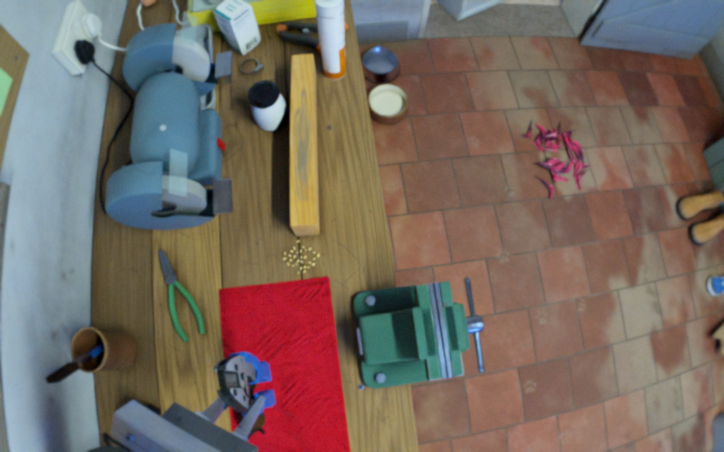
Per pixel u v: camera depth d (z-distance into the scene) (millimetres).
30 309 546
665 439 1400
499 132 1779
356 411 664
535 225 1663
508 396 1481
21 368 496
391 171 1727
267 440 649
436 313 585
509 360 1518
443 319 583
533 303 1577
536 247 1638
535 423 1449
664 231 1655
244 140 797
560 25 1968
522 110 1812
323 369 682
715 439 1359
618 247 1636
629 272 1606
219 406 389
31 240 572
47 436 515
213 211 652
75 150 724
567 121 1800
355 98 821
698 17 1569
